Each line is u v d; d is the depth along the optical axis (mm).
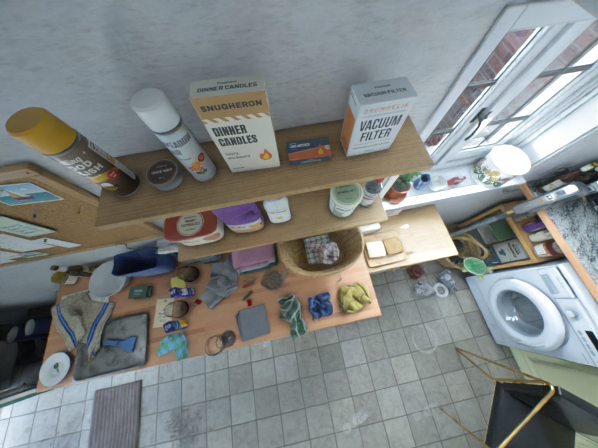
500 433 1265
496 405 1334
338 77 464
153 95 331
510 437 1169
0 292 1377
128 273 1125
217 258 1209
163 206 486
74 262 1153
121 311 1163
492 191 1477
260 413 1703
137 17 314
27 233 745
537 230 1658
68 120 434
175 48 358
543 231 1541
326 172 513
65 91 384
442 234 1380
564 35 639
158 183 478
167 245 1084
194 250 784
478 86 799
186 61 378
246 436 1651
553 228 1307
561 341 1303
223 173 517
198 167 461
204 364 1836
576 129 963
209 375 1805
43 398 1764
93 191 650
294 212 835
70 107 411
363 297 1129
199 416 1703
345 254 1243
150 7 307
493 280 1743
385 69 469
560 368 1436
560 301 1303
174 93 426
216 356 1856
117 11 304
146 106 322
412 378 1772
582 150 1119
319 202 849
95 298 1182
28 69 344
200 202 488
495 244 2076
